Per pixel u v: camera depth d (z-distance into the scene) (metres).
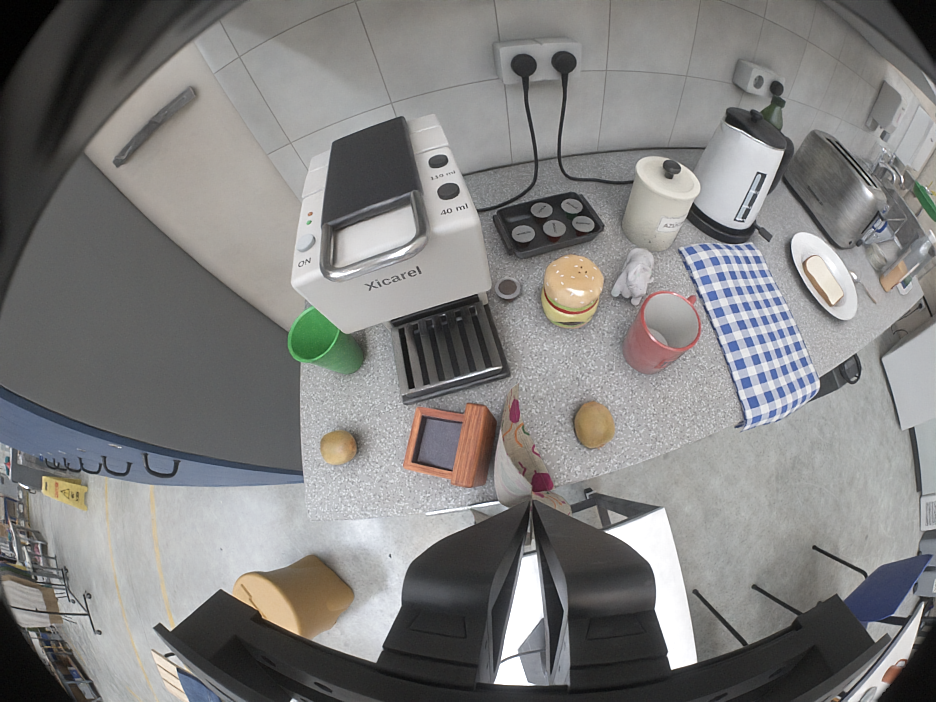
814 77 0.290
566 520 0.091
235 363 0.717
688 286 0.439
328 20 0.271
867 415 0.875
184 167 0.395
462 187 0.223
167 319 0.501
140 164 0.330
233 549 1.156
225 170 0.446
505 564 0.069
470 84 0.431
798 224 0.456
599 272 0.373
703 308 0.420
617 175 0.560
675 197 0.358
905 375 0.695
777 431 1.030
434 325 0.421
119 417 0.330
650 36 0.338
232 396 0.677
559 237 0.487
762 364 0.358
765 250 0.443
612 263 0.475
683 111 0.490
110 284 0.342
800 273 0.390
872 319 0.333
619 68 0.410
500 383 0.424
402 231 0.211
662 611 0.388
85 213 0.258
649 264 0.415
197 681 0.452
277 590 0.738
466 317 0.419
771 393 0.337
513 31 0.346
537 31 0.347
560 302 0.379
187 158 0.382
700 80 0.410
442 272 0.247
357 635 0.951
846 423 0.916
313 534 1.172
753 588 0.750
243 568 1.109
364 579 1.070
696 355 0.394
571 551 0.066
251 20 0.220
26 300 0.138
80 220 0.248
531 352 0.435
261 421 0.768
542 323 0.450
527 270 0.491
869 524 0.613
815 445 0.940
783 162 0.344
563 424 0.389
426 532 1.136
